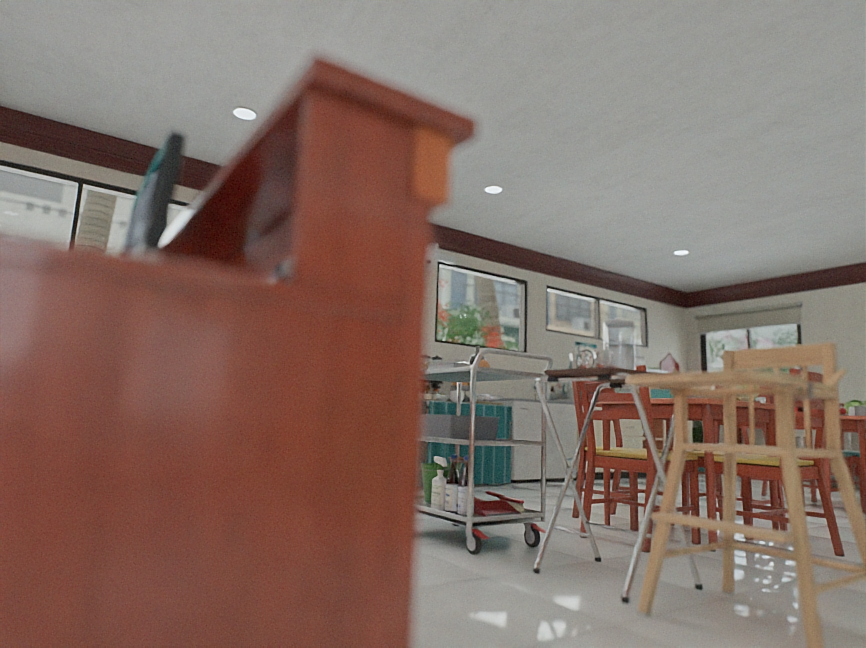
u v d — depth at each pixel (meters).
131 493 0.652
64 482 0.617
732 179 4.824
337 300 0.820
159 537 0.663
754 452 1.711
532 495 4.840
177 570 0.669
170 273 0.697
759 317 7.941
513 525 3.372
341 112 0.864
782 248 6.558
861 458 4.496
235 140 4.487
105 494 0.637
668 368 8.428
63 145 4.362
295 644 0.736
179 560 0.672
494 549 2.711
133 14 3.100
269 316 0.766
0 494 0.586
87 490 0.628
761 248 6.588
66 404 0.626
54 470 0.613
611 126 4.054
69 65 3.587
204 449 0.701
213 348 0.720
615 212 5.667
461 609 1.824
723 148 4.303
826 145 4.198
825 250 6.567
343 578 0.783
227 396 0.723
